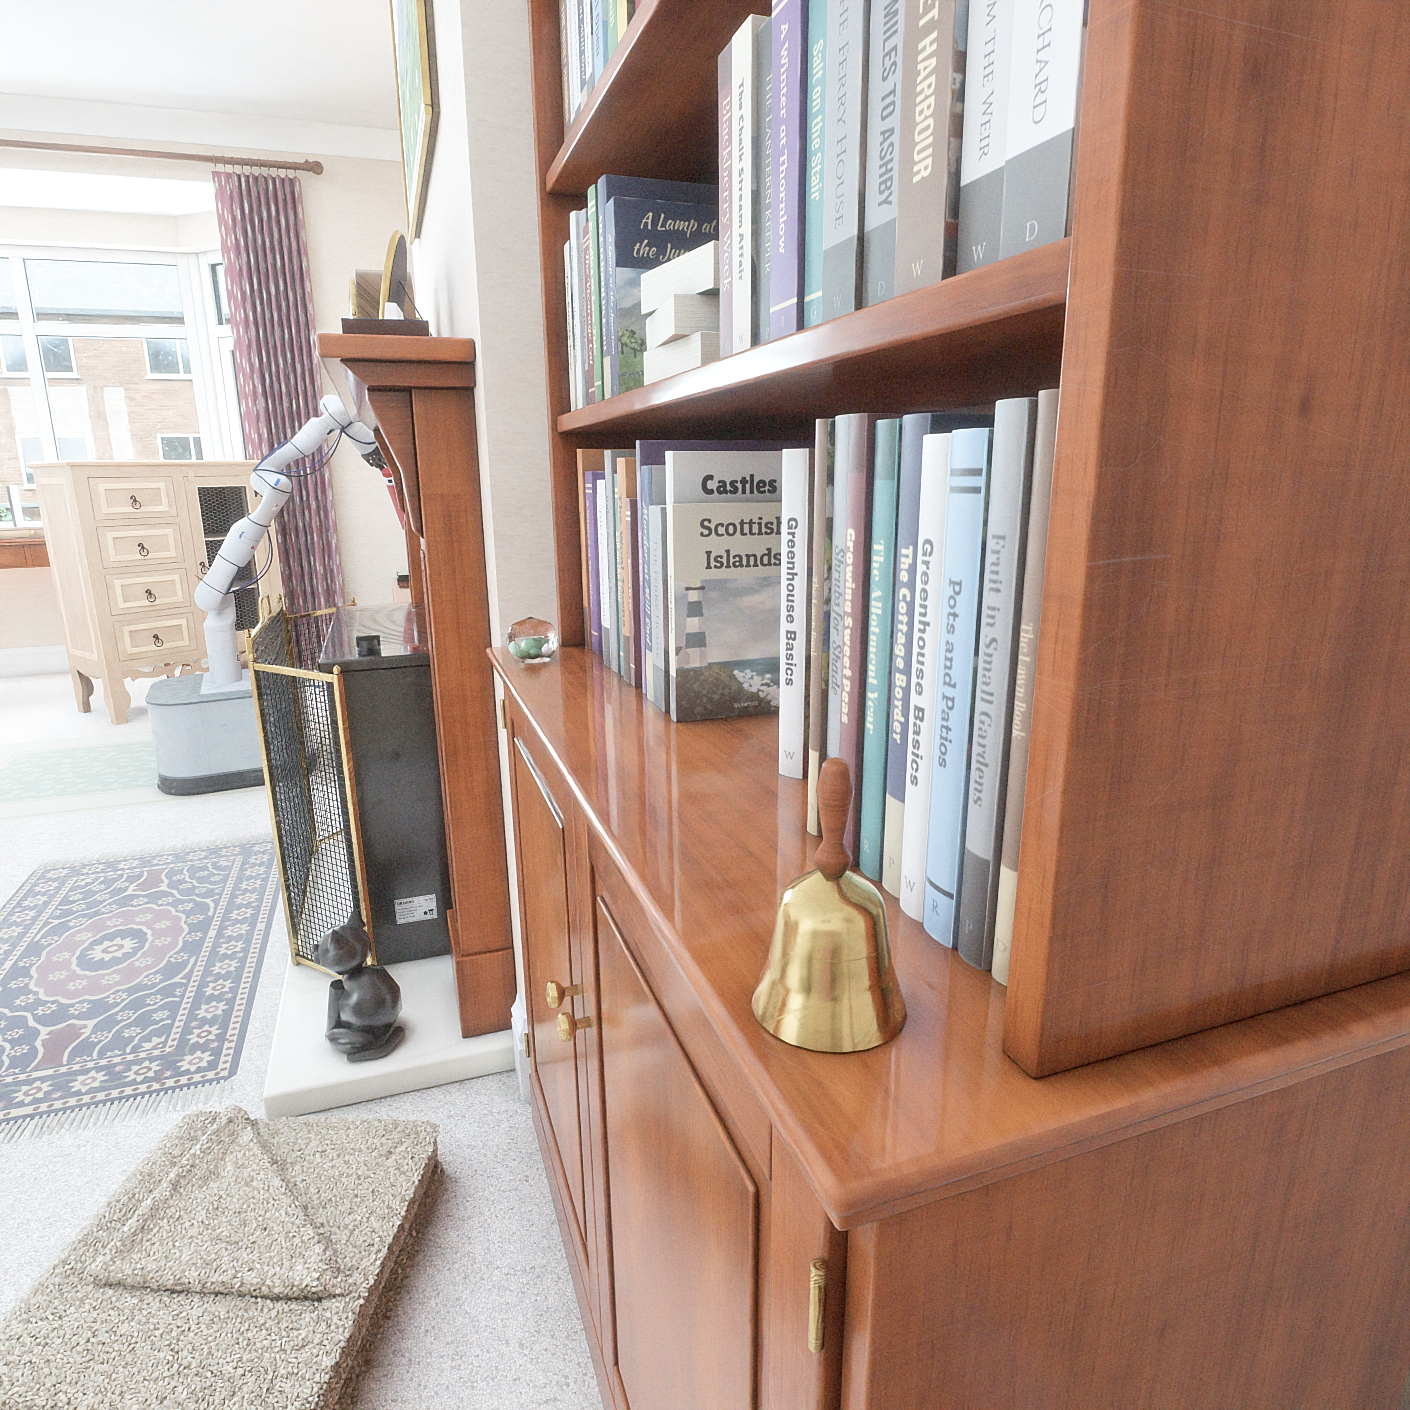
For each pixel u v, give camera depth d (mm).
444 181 1382
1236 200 261
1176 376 269
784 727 647
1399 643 333
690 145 882
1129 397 265
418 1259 1109
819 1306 325
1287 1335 409
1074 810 297
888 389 577
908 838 440
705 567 773
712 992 382
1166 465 275
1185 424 274
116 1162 1269
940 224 368
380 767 1602
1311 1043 342
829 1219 320
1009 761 368
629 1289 714
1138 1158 338
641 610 887
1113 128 247
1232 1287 383
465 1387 949
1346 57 262
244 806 2674
